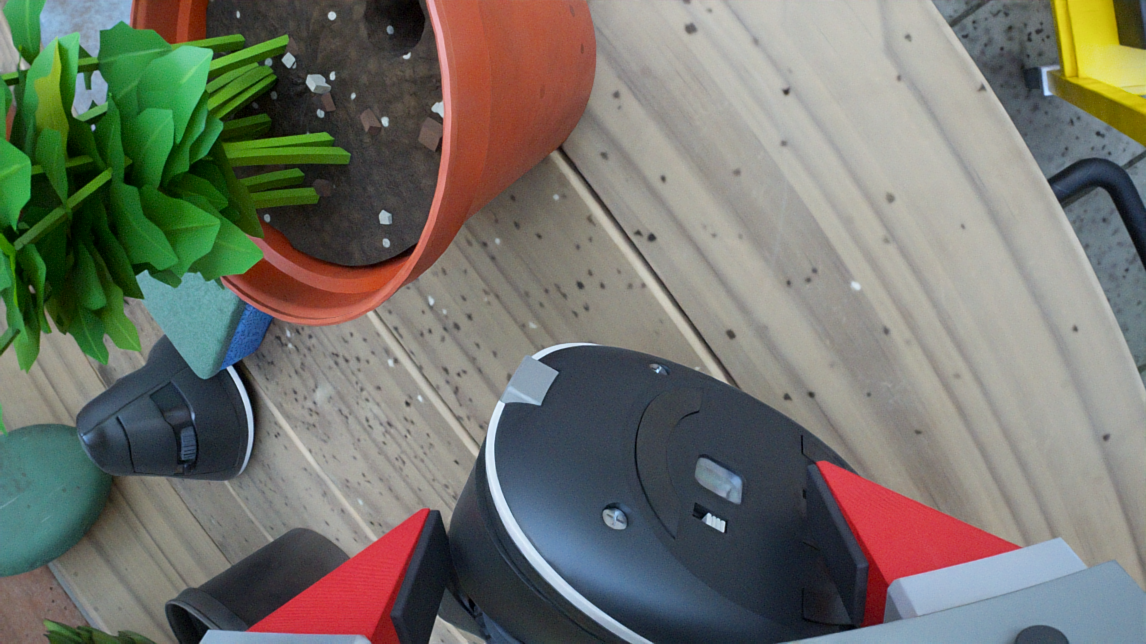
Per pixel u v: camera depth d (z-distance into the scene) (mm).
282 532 356
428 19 113
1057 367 143
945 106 135
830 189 156
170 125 94
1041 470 154
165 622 364
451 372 239
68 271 91
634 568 100
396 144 127
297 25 128
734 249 173
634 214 182
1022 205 135
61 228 85
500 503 106
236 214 115
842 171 153
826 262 163
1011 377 150
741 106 158
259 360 295
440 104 119
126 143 97
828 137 151
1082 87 541
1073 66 599
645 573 100
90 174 94
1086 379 140
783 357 179
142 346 354
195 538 405
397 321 241
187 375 278
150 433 259
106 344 381
